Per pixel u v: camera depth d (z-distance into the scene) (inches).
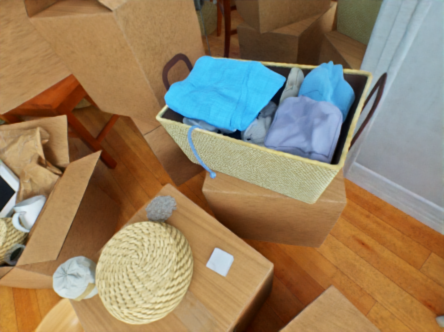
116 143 53.07
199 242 20.28
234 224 29.56
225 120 18.39
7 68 32.79
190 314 17.10
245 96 19.31
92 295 18.82
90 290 18.09
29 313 33.83
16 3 30.45
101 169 48.94
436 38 18.14
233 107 18.37
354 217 32.07
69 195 25.78
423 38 18.73
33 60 34.34
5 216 28.24
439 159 23.75
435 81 19.90
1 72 32.56
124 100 31.05
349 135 14.89
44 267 25.88
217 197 24.09
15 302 35.31
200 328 16.43
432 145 23.41
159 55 26.55
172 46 28.19
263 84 19.47
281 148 16.87
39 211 26.65
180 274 15.91
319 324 14.94
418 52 19.53
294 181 17.72
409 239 29.04
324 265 29.35
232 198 23.51
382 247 29.14
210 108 18.83
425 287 25.93
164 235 16.97
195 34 31.95
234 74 20.33
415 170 26.58
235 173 22.46
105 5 20.08
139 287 15.11
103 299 15.15
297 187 18.43
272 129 18.34
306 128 16.08
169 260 15.83
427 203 27.77
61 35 25.60
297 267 29.89
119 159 49.59
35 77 35.46
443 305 24.74
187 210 22.46
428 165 25.03
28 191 28.23
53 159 31.28
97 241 34.64
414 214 29.98
